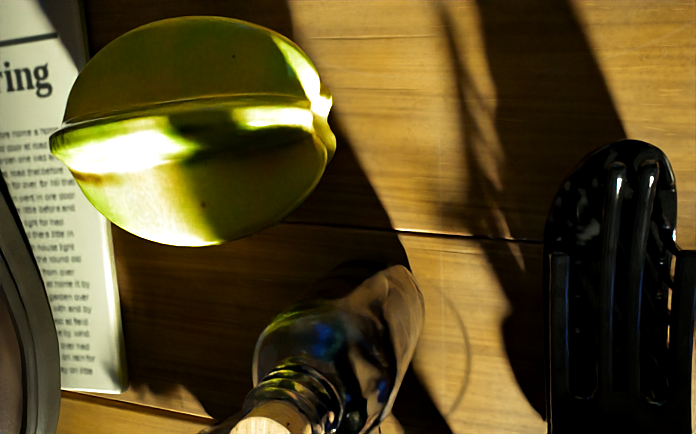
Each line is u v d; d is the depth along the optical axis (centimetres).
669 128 16.4
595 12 16.5
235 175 15.9
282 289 20.8
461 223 18.5
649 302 16.9
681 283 14.1
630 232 14.0
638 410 15.1
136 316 22.9
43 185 22.6
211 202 16.2
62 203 22.4
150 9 20.7
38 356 22.0
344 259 19.9
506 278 18.4
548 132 17.3
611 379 15.3
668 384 15.0
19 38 21.8
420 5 17.9
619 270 16.9
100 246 22.2
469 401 19.3
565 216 16.1
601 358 15.3
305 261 20.4
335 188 19.6
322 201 19.8
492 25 17.4
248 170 15.8
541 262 18.0
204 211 16.3
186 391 22.7
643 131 16.6
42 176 22.5
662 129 16.4
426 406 19.8
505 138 17.7
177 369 22.7
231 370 21.9
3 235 21.7
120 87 16.5
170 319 22.4
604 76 16.7
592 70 16.7
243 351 21.7
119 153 15.2
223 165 15.9
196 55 15.7
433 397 19.7
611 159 13.8
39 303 22.4
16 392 21.5
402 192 18.9
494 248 18.4
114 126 14.3
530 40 17.1
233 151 15.7
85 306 22.7
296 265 20.5
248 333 21.5
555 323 15.4
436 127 18.3
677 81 16.2
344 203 19.6
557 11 16.8
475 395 19.2
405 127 18.6
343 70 18.9
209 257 21.5
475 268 18.6
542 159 17.5
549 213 16.1
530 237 17.9
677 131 16.3
